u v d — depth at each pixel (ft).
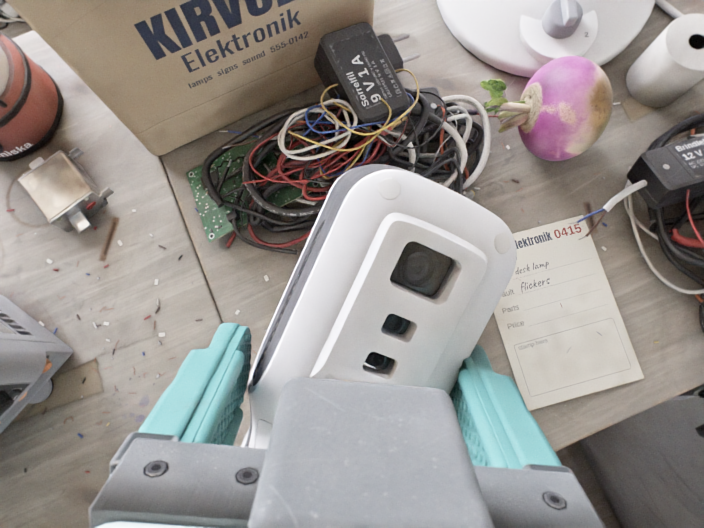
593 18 1.446
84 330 1.386
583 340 1.358
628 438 3.382
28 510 1.301
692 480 2.858
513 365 1.348
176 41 1.097
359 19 1.314
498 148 1.473
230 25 1.126
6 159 1.460
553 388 1.335
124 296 1.403
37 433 1.336
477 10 1.486
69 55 0.999
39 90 1.399
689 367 1.349
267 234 1.432
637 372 1.340
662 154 1.271
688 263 1.294
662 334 1.366
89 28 0.968
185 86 1.246
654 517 3.498
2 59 1.304
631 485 3.635
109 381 1.359
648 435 3.114
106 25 0.978
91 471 1.317
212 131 1.481
